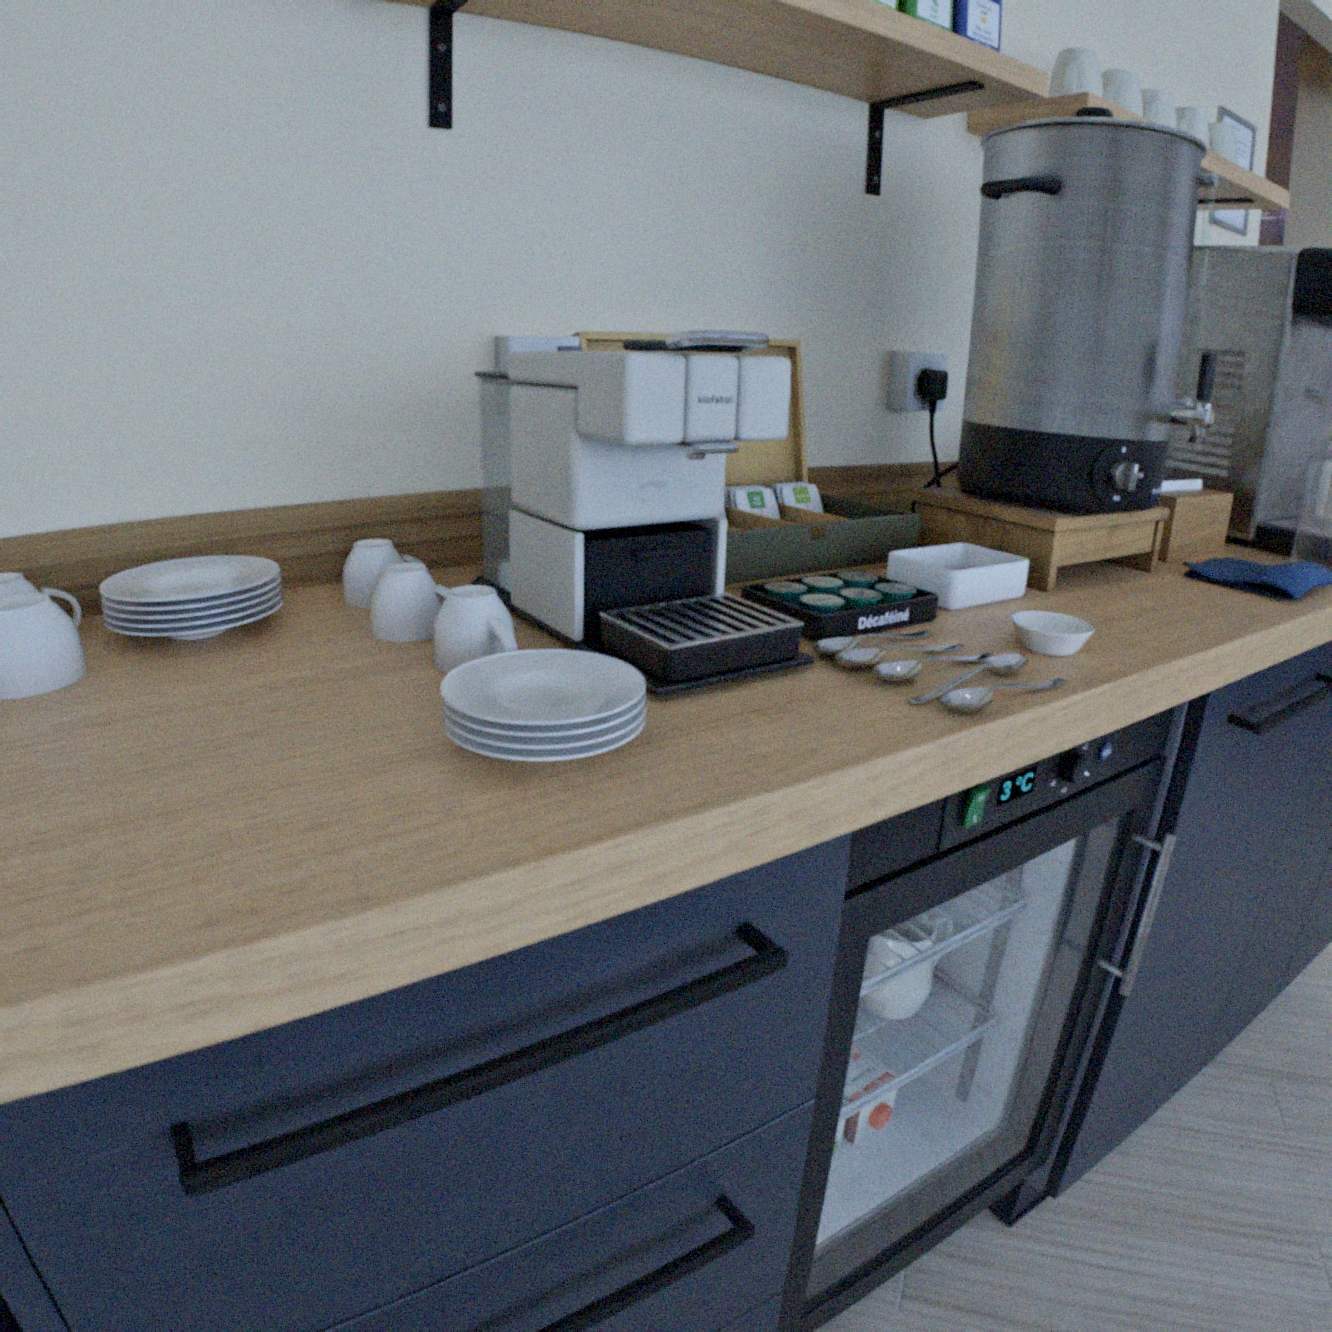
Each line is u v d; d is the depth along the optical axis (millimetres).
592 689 531
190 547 804
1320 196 2388
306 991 365
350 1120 382
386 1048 423
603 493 655
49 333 697
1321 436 1266
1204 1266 1064
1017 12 1166
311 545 868
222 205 741
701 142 976
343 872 399
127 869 390
